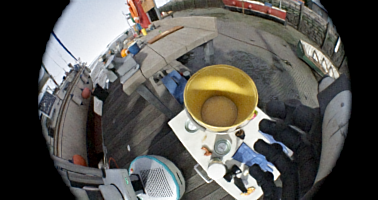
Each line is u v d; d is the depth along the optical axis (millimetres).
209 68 391
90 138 1090
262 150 79
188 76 989
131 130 1152
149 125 1147
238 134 416
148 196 427
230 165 353
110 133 1188
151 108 1293
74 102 801
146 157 676
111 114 1444
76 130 627
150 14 1619
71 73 1015
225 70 388
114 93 1807
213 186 618
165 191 471
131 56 345
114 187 179
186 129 492
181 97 832
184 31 536
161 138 1031
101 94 1641
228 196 505
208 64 664
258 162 313
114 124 1279
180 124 531
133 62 366
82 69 1485
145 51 493
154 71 383
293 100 53
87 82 1539
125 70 359
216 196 536
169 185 508
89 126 1235
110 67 273
